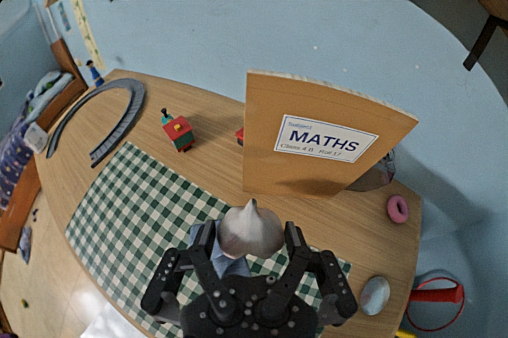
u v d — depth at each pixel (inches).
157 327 6.76
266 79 4.31
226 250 5.81
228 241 5.72
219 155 13.23
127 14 10.58
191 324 2.55
